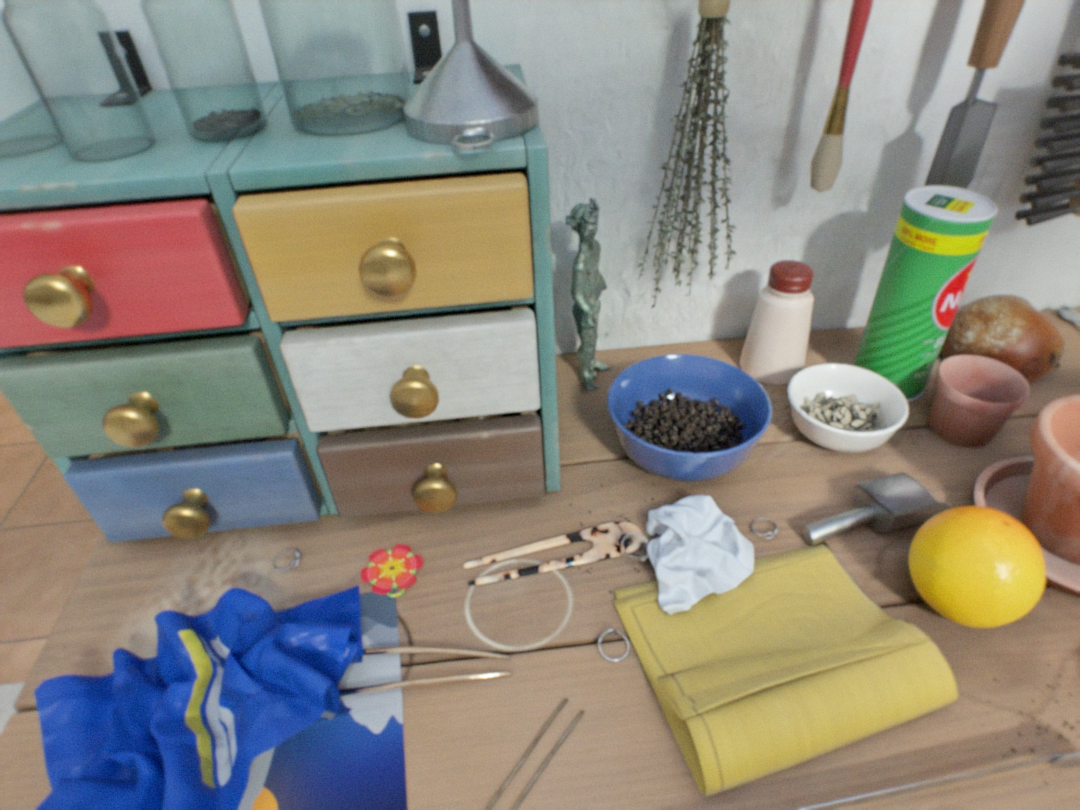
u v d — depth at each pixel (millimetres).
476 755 387
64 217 351
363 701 414
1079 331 693
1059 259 697
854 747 383
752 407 554
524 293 404
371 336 413
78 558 1536
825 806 347
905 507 517
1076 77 529
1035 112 593
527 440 480
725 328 707
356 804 368
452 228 372
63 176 360
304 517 505
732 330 710
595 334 632
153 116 444
